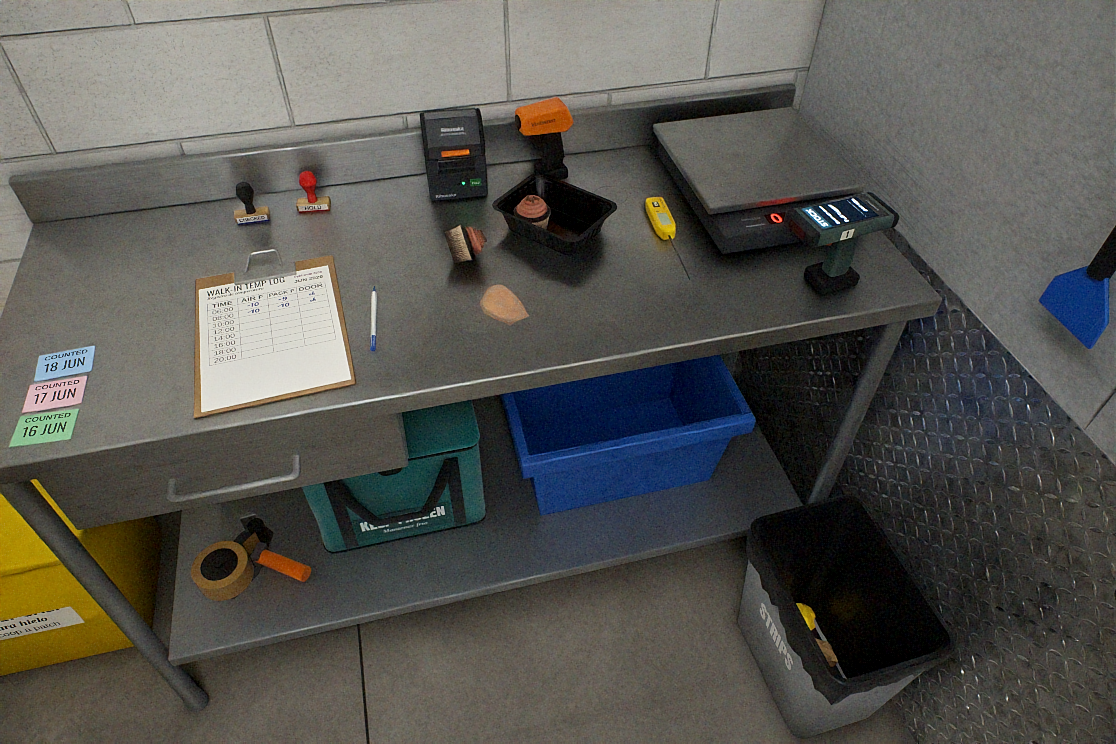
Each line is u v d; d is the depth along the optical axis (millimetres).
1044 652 1246
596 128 1565
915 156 1344
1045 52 1054
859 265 1351
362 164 1494
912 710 1652
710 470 1792
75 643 1724
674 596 1895
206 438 1098
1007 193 1161
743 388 2216
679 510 1770
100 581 1310
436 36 1383
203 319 1235
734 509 1773
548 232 1327
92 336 1214
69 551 1231
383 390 1140
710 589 1909
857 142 1499
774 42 1557
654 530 1733
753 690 1739
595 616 1858
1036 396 1169
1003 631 1331
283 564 1619
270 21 1298
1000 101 1143
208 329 1219
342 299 1279
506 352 1196
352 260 1350
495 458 1869
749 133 1518
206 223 1421
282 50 1335
